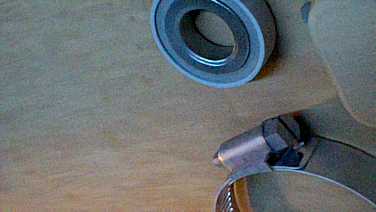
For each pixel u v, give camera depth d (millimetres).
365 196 204
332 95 208
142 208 274
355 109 156
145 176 263
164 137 247
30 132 277
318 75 206
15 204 309
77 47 241
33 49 250
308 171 208
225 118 230
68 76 251
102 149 265
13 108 273
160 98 238
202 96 229
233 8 196
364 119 157
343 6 144
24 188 300
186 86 230
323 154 212
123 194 274
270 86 216
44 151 280
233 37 211
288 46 205
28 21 244
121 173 268
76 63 245
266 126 212
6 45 255
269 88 216
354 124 210
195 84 228
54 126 269
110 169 269
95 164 271
